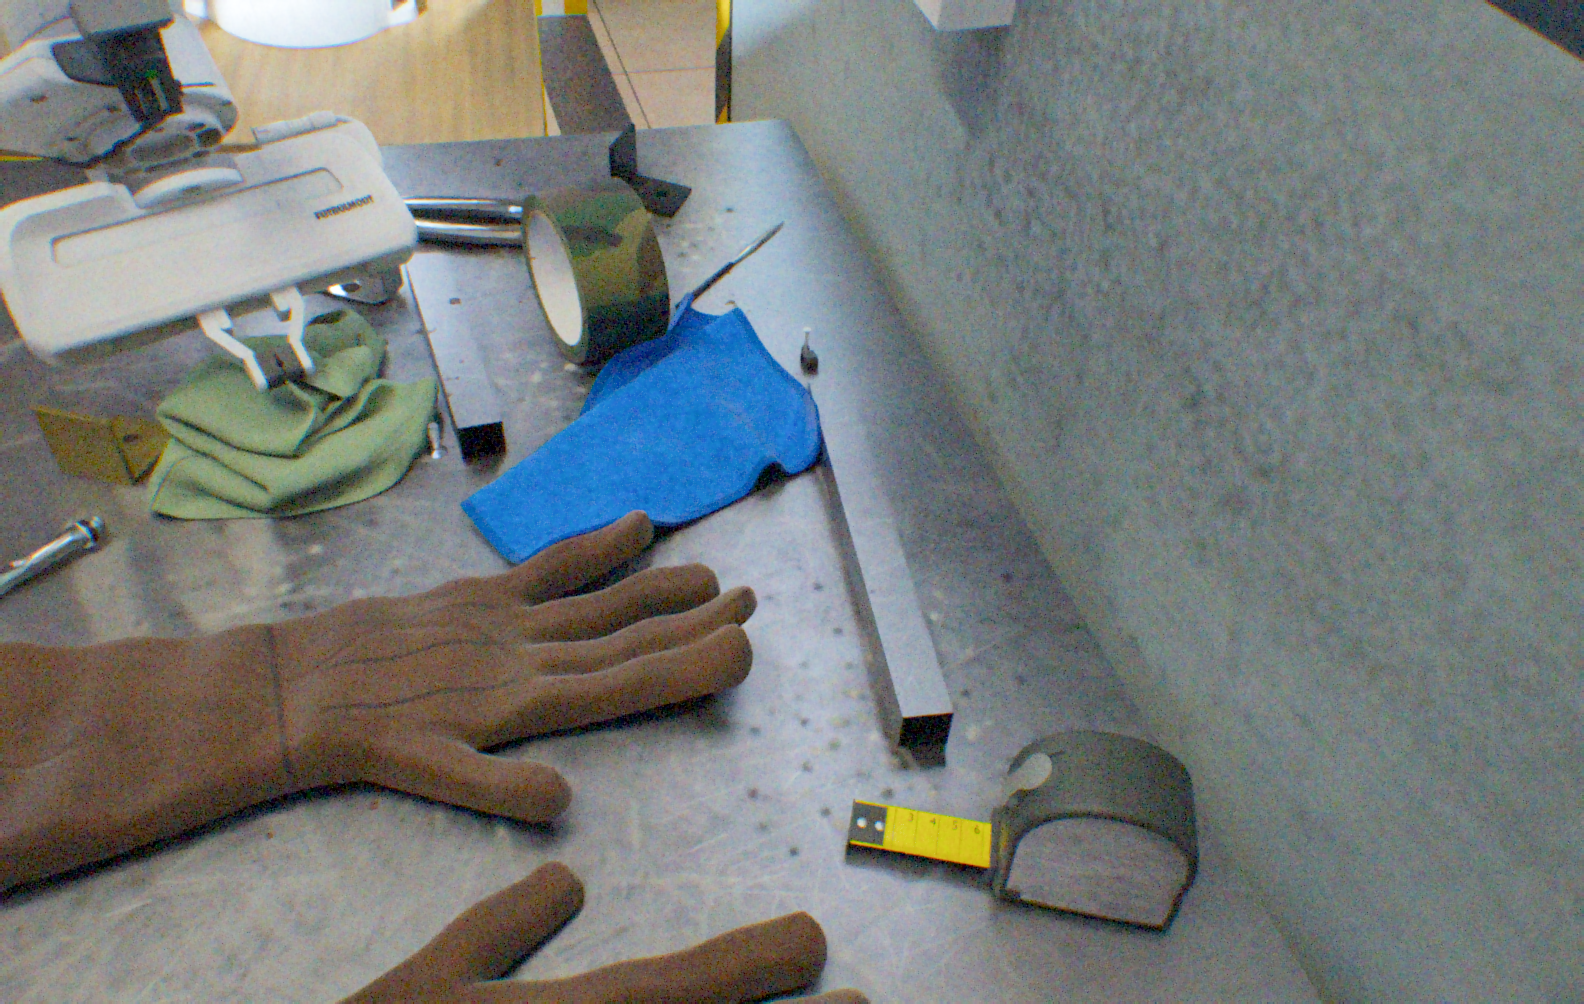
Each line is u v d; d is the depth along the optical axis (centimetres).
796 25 112.2
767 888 58.5
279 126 76.8
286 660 63.2
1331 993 60.4
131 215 72.2
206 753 58.4
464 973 53.0
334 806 60.3
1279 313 55.5
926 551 74.3
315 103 109.9
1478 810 49.7
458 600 66.2
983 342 84.5
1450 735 50.3
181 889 57.2
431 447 77.3
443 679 62.4
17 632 66.5
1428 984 54.2
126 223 72.3
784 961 54.0
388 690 61.9
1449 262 46.7
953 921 57.9
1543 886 47.6
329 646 63.3
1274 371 56.4
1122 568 71.5
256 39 116.0
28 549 70.4
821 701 66.1
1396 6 47.5
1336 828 57.7
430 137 107.7
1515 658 46.7
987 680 67.8
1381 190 49.2
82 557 70.2
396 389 80.2
